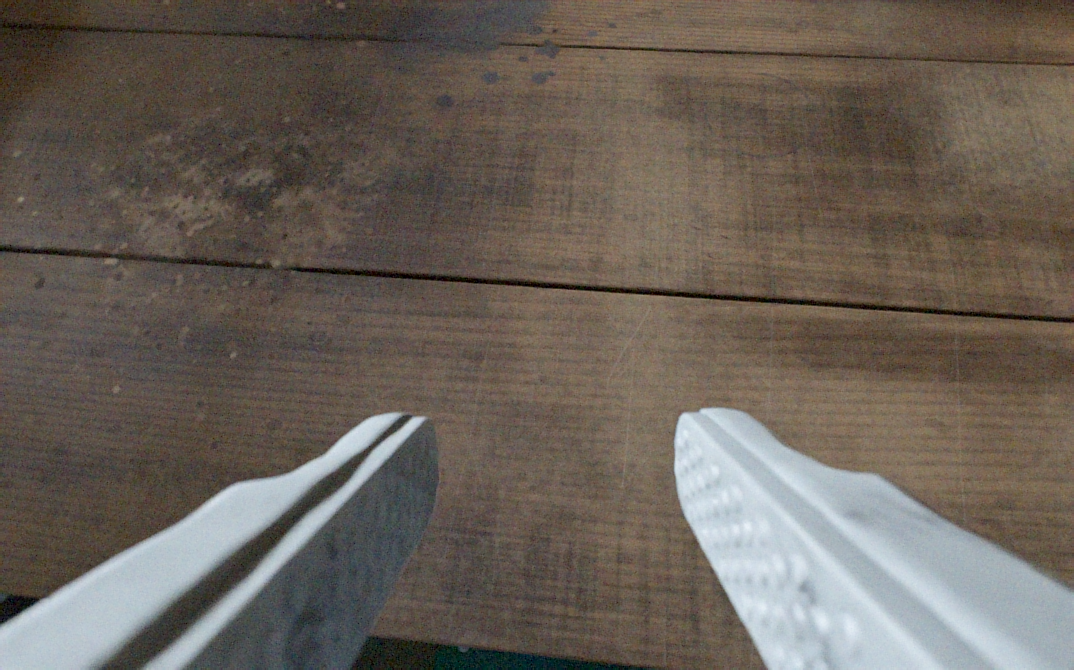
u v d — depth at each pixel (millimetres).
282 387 250
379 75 318
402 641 999
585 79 311
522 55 319
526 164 291
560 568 217
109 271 277
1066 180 274
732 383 242
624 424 238
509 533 223
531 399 243
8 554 227
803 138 290
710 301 257
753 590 60
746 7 328
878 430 232
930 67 304
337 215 283
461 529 224
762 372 244
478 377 248
